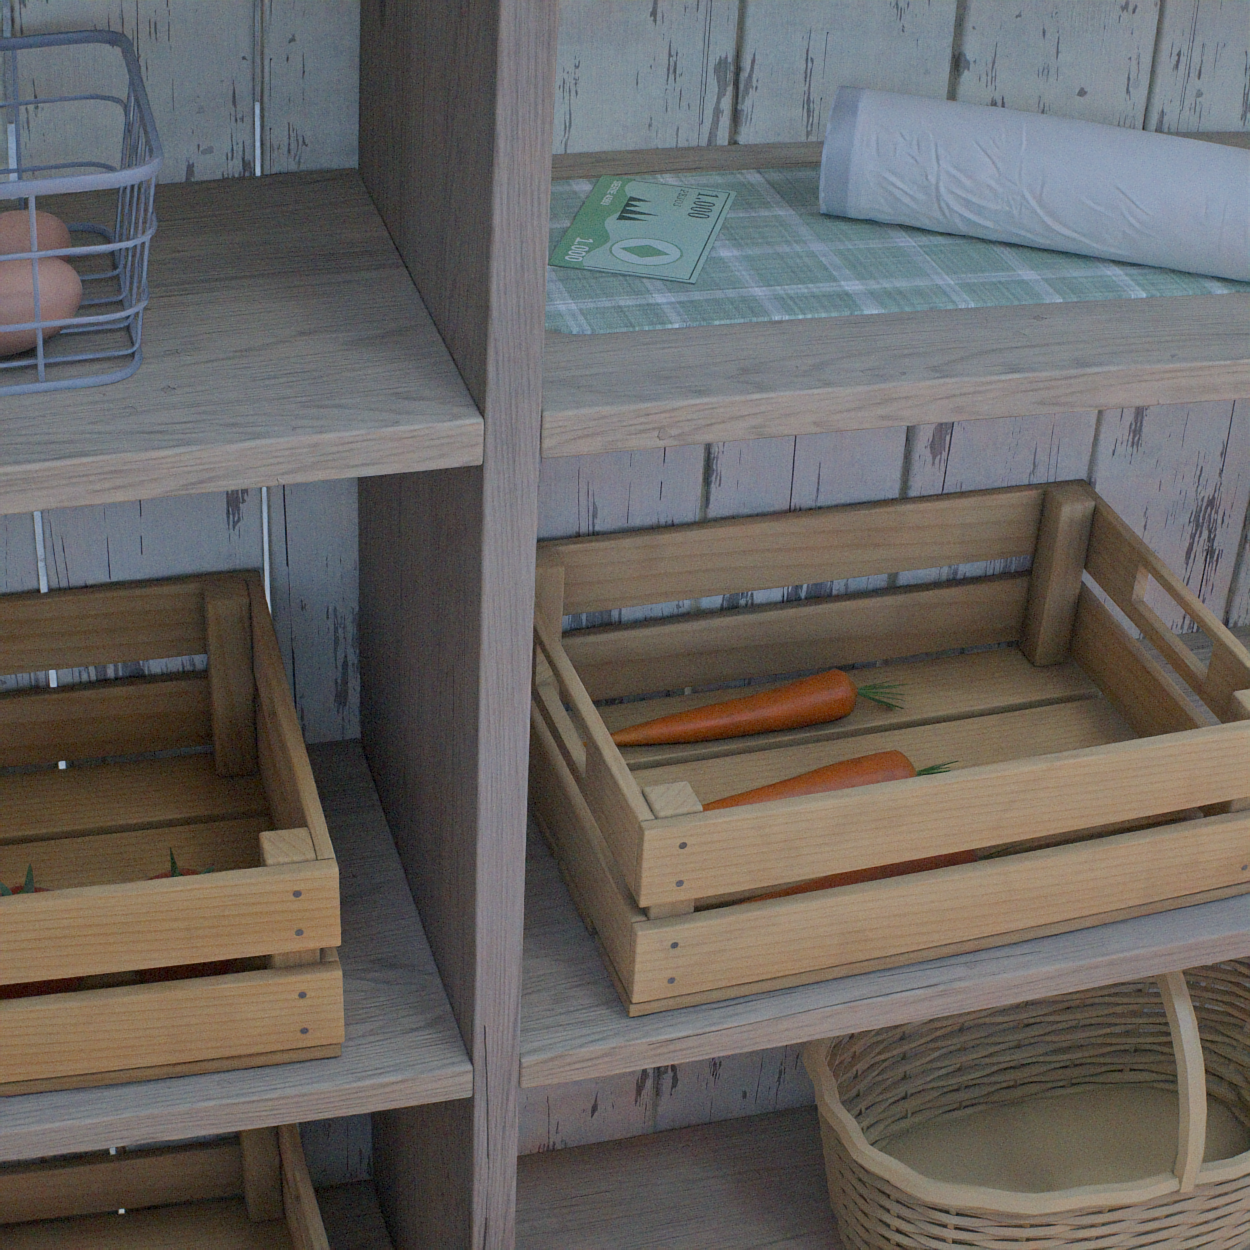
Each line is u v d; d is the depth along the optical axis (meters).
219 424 0.912
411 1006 1.157
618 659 1.355
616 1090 1.580
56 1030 1.051
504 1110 1.145
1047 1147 1.609
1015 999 1.215
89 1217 1.487
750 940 1.144
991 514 1.388
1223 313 1.068
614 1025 1.154
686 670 1.376
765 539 1.342
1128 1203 1.384
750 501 1.347
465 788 1.055
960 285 1.067
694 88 1.189
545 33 0.843
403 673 1.182
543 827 1.271
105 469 0.887
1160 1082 1.665
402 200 1.049
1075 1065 1.695
